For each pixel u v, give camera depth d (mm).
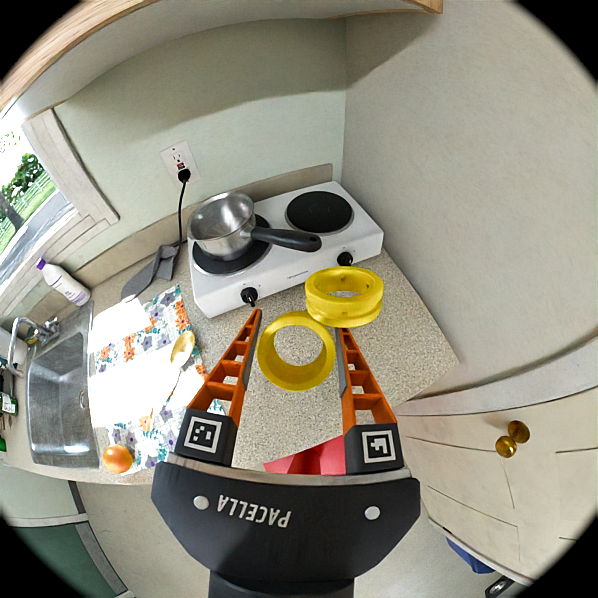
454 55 122
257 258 417
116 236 473
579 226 98
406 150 340
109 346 428
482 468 340
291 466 710
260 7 116
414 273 491
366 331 418
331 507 56
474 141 199
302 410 356
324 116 441
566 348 146
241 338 133
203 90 292
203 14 96
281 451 322
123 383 383
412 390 354
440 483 582
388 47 200
